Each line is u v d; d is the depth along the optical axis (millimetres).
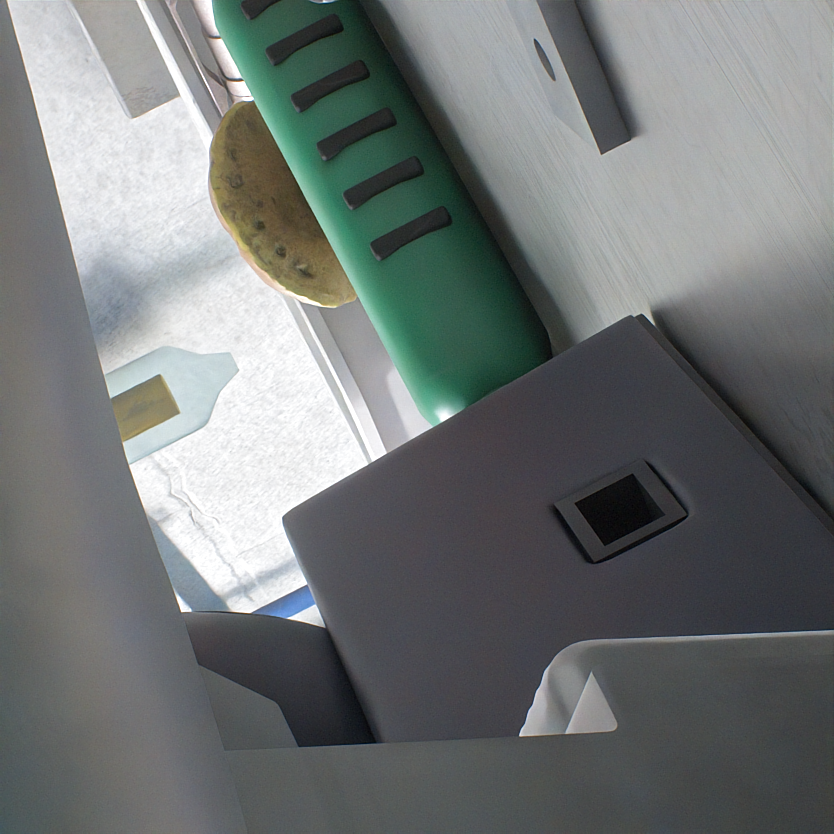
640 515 272
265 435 1539
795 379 235
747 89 196
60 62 995
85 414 58
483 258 415
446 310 410
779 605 236
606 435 278
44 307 58
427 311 411
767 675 85
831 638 93
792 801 79
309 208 523
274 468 1607
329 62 431
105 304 1239
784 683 85
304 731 251
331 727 253
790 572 240
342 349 685
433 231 416
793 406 243
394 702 249
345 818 73
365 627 264
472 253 414
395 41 429
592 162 288
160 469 1504
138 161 1111
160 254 1215
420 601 264
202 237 1221
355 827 73
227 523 1667
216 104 664
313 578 278
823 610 233
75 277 61
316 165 426
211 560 1727
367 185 420
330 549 282
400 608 264
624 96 248
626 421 279
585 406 286
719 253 241
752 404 264
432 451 292
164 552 1659
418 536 276
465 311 409
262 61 436
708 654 90
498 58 320
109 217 1150
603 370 292
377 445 723
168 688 56
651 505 267
